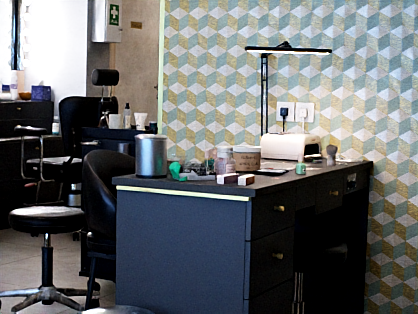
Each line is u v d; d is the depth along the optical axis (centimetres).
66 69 673.8
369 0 360.2
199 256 265.8
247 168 301.5
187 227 267.1
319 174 303.5
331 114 371.1
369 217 366.0
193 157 402.9
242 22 387.5
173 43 404.2
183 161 292.6
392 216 361.4
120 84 724.1
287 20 377.6
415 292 358.7
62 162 579.9
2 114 626.7
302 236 324.1
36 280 460.7
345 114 368.2
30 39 688.3
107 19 663.6
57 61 677.3
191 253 267.0
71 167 576.2
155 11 767.4
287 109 377.3
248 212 257.5
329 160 332.8
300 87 376.8
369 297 368.0
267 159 356.6
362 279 365.7
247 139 389.8
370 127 363.5
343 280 369.6
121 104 727.3
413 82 353.9
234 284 260.9
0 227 612.3
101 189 330.7
